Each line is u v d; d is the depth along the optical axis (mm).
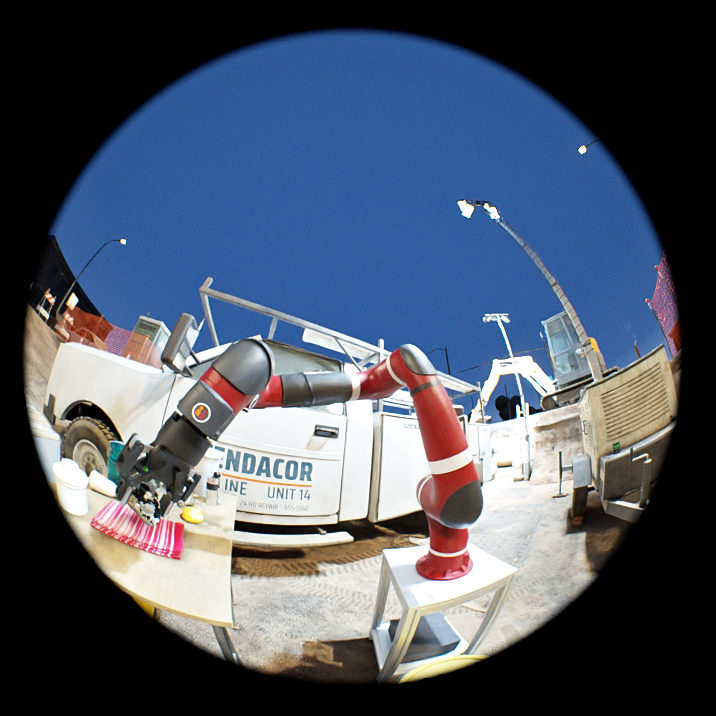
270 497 924
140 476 99
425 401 394
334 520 1048
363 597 550
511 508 1553
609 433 443
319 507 1041
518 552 597
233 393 228
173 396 839
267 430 1099
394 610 403
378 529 1724
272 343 1498
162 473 129
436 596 191
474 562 300
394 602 480
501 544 835
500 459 5089
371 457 1485
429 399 392
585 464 683
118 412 555
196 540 210
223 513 414
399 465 1450
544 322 3551
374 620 265
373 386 533
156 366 3905
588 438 805
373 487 1321
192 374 963
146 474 106
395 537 1487
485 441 2334
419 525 1764
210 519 339
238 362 242
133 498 82
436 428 363
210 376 217
